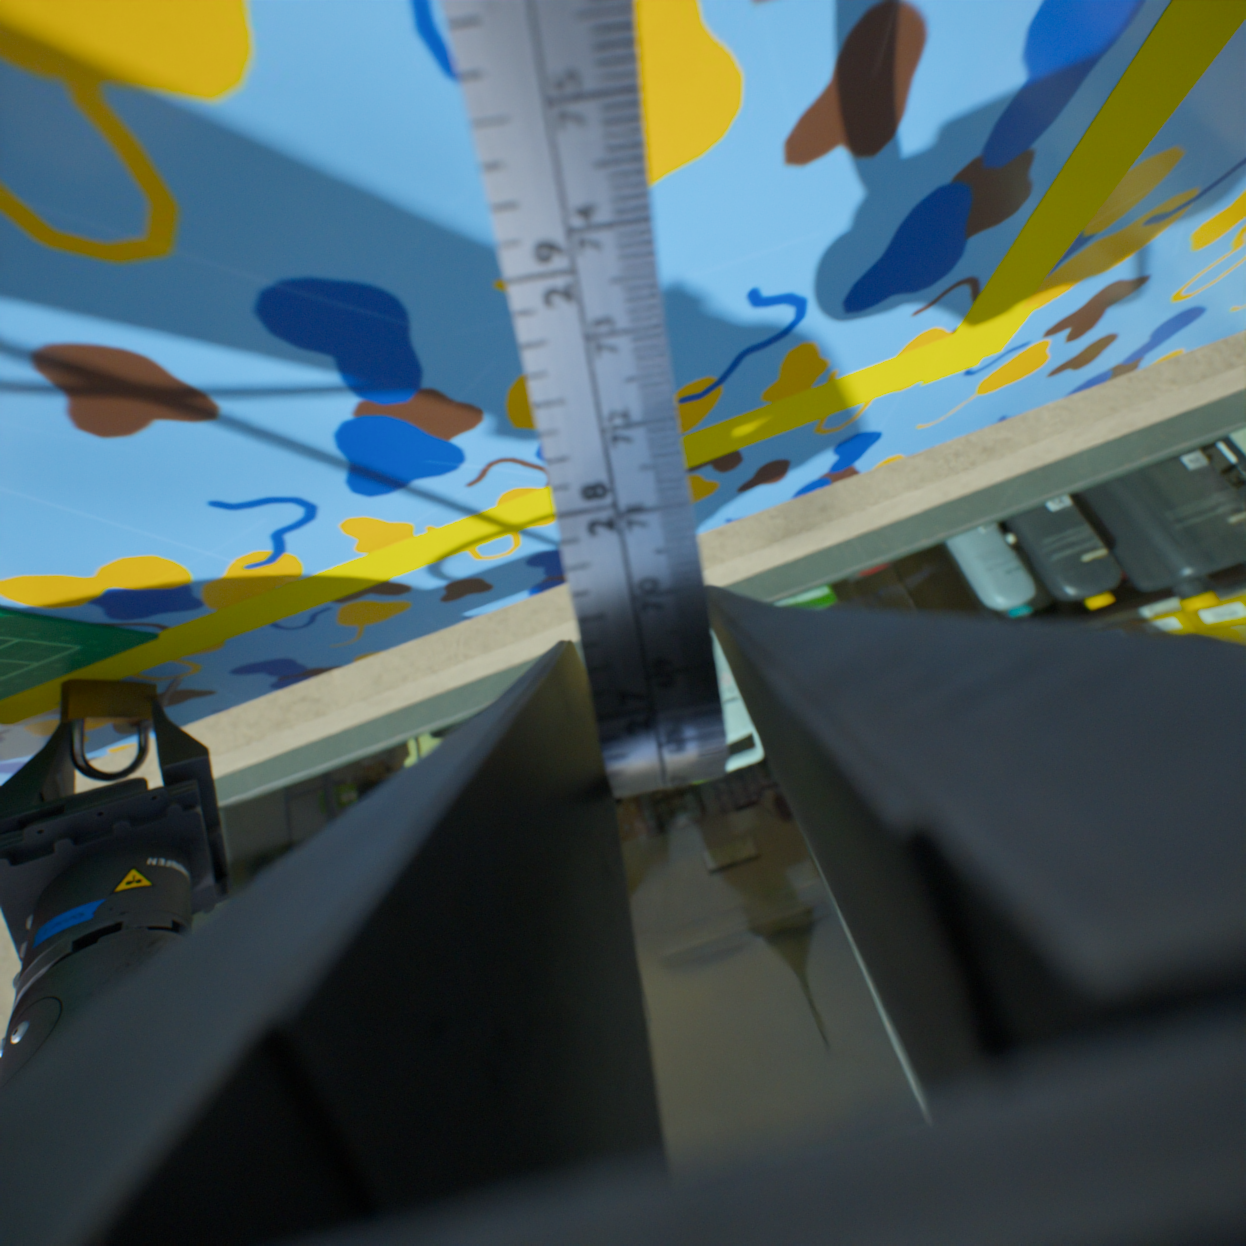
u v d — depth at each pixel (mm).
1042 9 141
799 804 58
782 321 223
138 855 257
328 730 797
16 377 141
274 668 396
